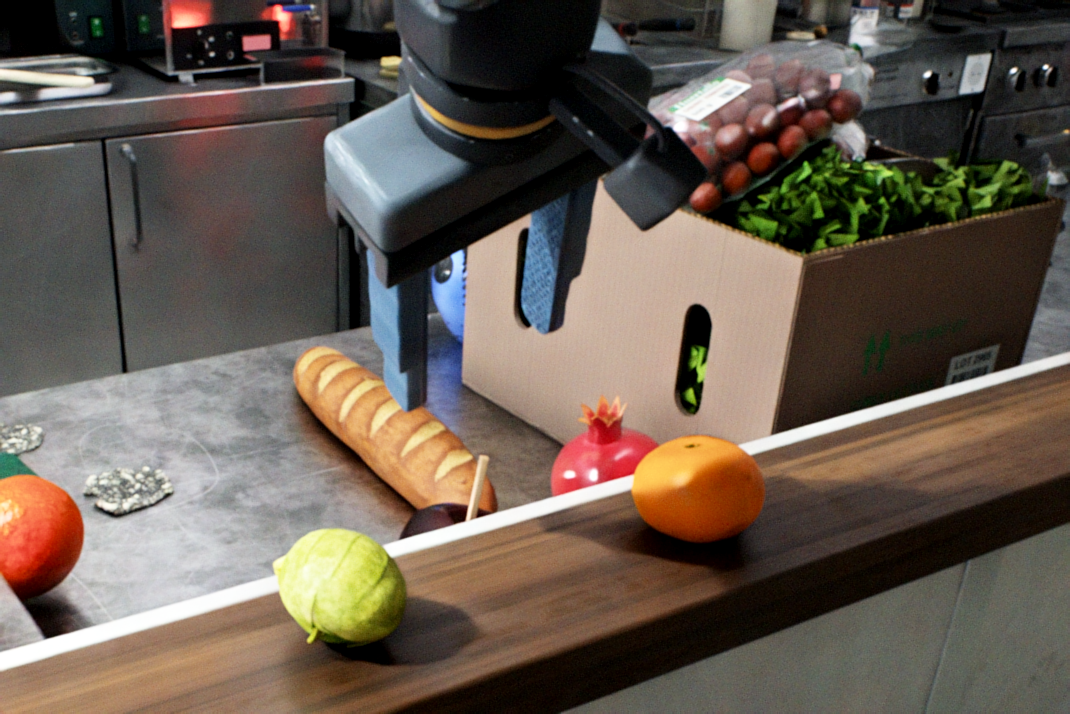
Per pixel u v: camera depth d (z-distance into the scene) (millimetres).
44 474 1125
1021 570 891
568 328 1151
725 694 774
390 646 645
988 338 1090
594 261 1099
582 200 602
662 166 468
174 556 1021
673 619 682
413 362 633
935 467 827
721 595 695
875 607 816
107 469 1137
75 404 1243
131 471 1122
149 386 1282
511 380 1241
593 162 562
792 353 958
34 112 2186
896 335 1019
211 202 2442
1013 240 1046
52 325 2391
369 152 518
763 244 945
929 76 3075
